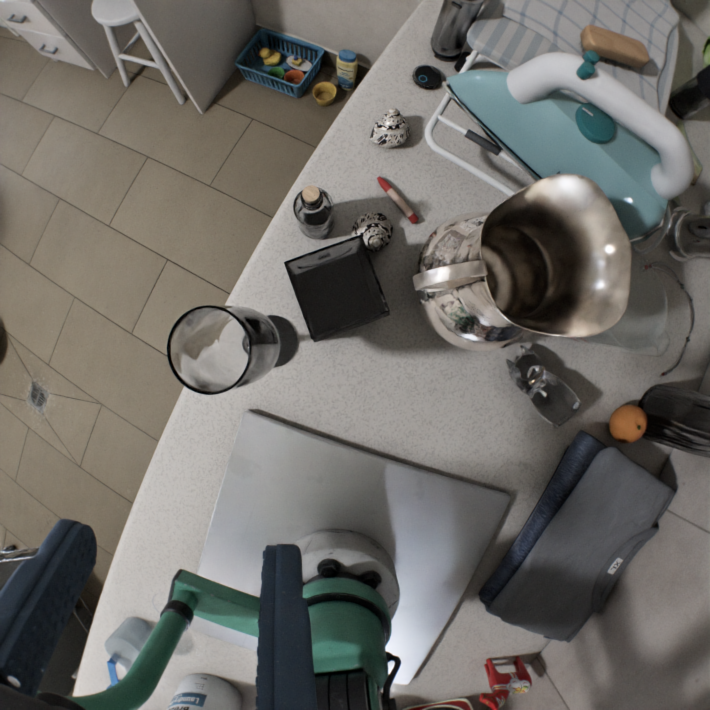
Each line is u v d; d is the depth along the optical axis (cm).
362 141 42.9
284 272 43.0
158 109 127.2
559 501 40.7
